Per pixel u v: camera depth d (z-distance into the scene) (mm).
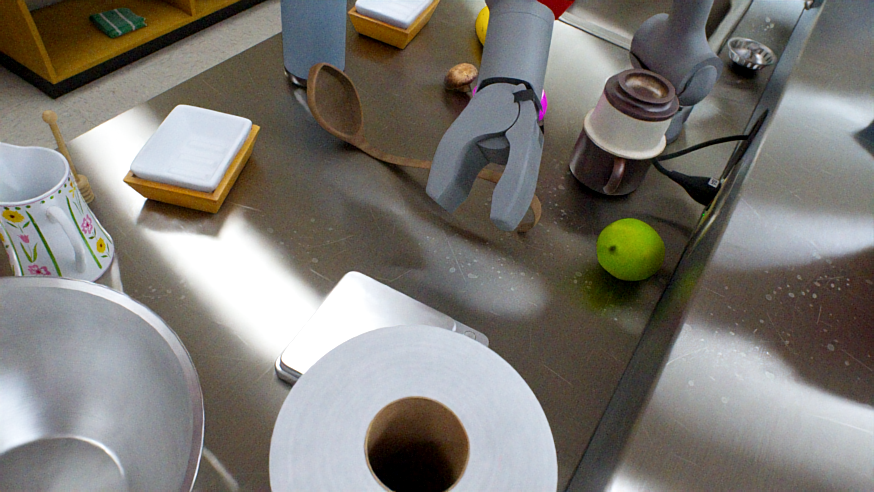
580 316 603
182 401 418
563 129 810
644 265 597
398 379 274
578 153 723
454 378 278
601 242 619
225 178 608
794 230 512
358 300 551
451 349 288
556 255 654
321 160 701
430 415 280
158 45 2300
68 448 448
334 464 245
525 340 574
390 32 858
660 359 410
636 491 341
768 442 374
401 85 824
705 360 409
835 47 761
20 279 412
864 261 499
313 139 723
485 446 259
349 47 866
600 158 694
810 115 642
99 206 608
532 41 557
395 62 858
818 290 469
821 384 409
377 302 552
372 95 799
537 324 589
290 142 713
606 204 722
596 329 595
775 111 638
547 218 691
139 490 429
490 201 696
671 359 405
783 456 369
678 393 388
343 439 252
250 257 593
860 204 550
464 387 276
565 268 643
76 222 510
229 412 487
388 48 880
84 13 2220
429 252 631
